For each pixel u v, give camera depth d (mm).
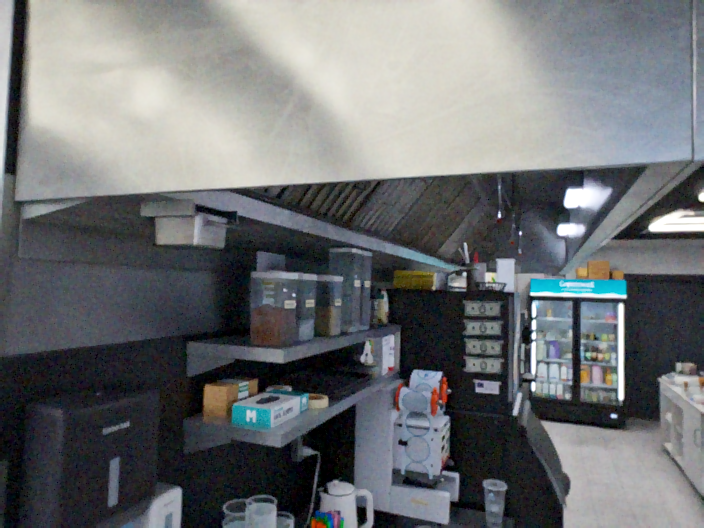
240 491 1689
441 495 1976
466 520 2098
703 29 544
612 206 865
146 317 1284
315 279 1548
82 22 914
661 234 5961
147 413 1144
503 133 617
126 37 870
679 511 4238
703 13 545
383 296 2143
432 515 1984
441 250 3252
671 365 7263
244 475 1711
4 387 946
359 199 1696
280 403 1405
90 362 1126
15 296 965
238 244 1546
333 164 704
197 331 1473
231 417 1439
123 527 1138
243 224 1269
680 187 3369
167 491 1248
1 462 940
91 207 945
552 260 3887
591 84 583
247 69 769
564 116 592
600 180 1445
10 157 955
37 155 939
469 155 632
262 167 748
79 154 897
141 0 861
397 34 678
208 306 1521
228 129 776
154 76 840
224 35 789
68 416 954
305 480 2151
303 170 721
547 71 602
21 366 977
